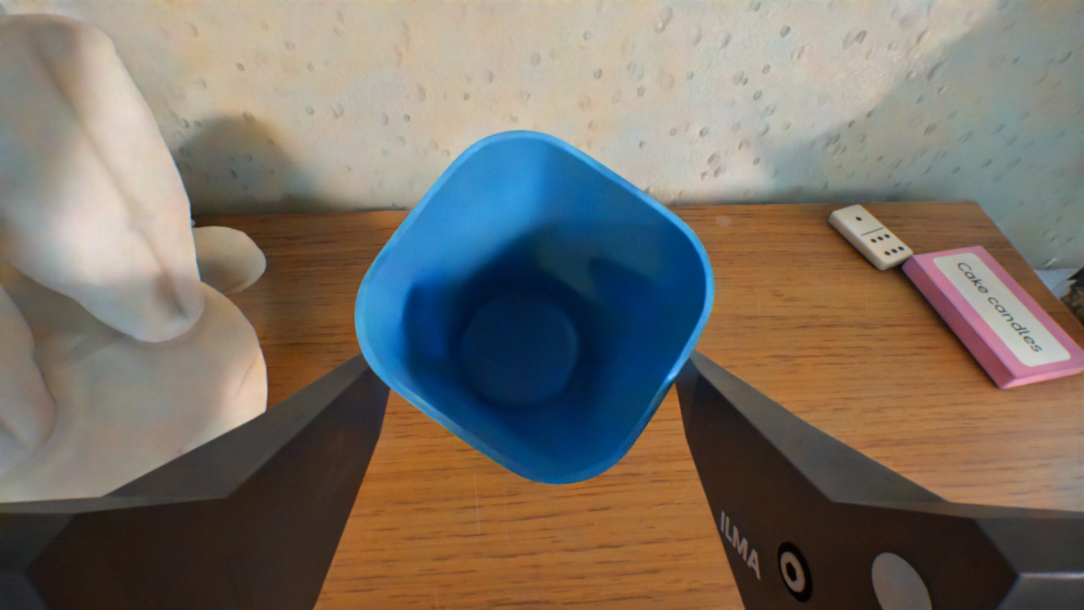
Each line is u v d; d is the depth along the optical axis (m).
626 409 0.117
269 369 0.257
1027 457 0.251
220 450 0.080
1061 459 0.252
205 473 0.075
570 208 0.137
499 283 0.196
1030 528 0.051
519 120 0.308
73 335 0.150
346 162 0.320
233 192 0.330
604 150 0.330
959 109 0.328
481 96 0.294
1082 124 0.346
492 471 0.233
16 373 0.129
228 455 0.079
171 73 0.269
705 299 0.112
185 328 0.168
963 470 0.246
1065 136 0.353
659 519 0.225
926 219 0.352
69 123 0.127
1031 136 0.351
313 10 0.251
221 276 0.226
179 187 0.156
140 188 0.144
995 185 0.384
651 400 0.107
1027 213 0.411
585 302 0.185
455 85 0.287
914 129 0.338
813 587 0.077
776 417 0.093
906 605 0.060
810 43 0.286
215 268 0.224
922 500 0.072
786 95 0.310
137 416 0.158
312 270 0.296
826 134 0.335
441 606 0.201
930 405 0.266
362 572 0.206
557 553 0.214
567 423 0.151
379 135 0.307
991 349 0.275
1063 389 0.276
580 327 0.201
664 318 0.131
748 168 0.351
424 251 0.124
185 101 0.281
